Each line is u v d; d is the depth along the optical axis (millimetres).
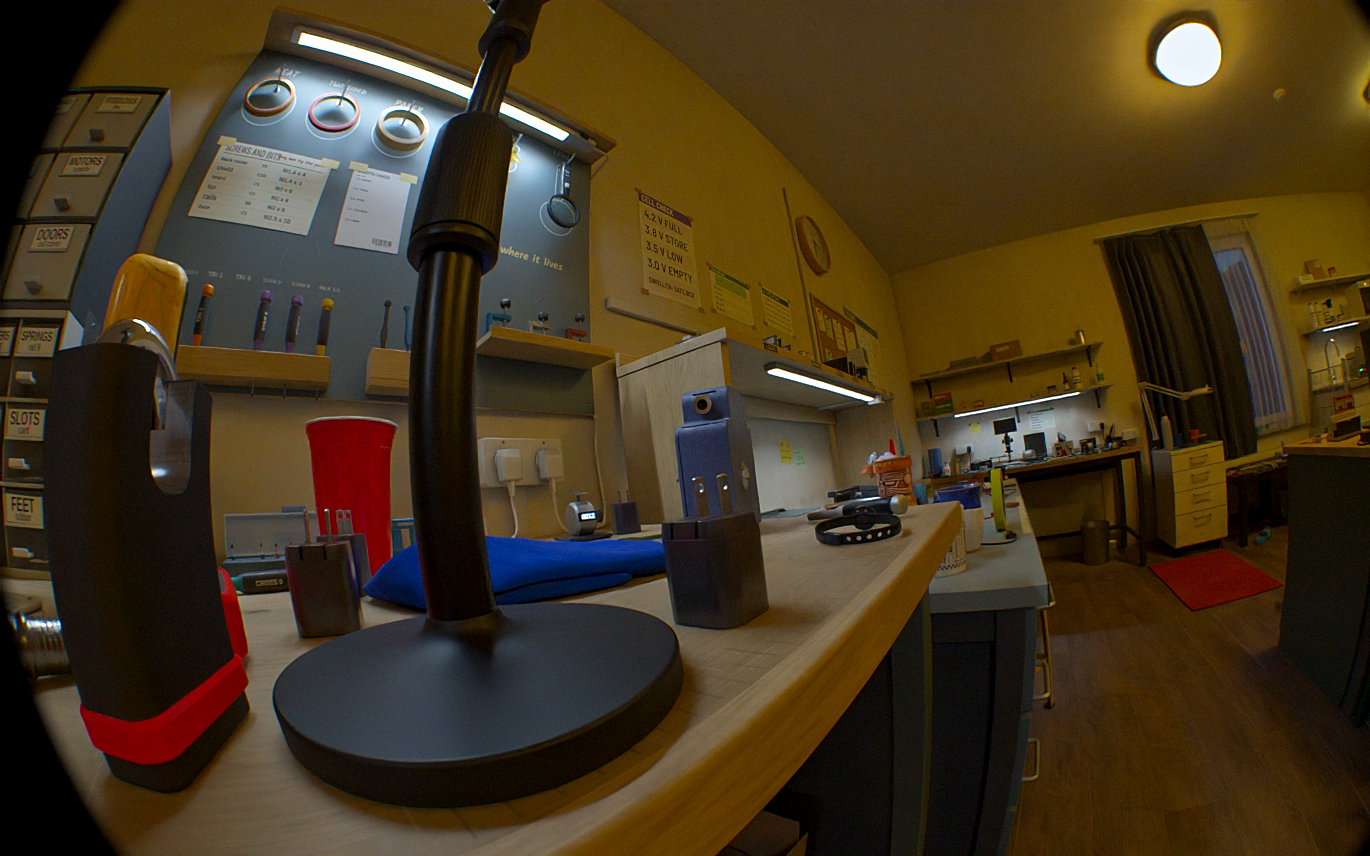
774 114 1650
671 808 61
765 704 94
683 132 1214
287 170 312
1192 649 910
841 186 2256
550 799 56
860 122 1713
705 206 1245
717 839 67
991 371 3066
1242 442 1767
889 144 1874
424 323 106
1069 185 2063
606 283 868
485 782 51
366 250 441
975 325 3134
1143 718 747
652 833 56
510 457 568
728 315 1244
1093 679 1085
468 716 65
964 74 1329
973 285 3133
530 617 132
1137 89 1085
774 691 100
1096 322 2556
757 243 1494
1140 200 2047
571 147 767
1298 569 535
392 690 67
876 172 2122
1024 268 2878
